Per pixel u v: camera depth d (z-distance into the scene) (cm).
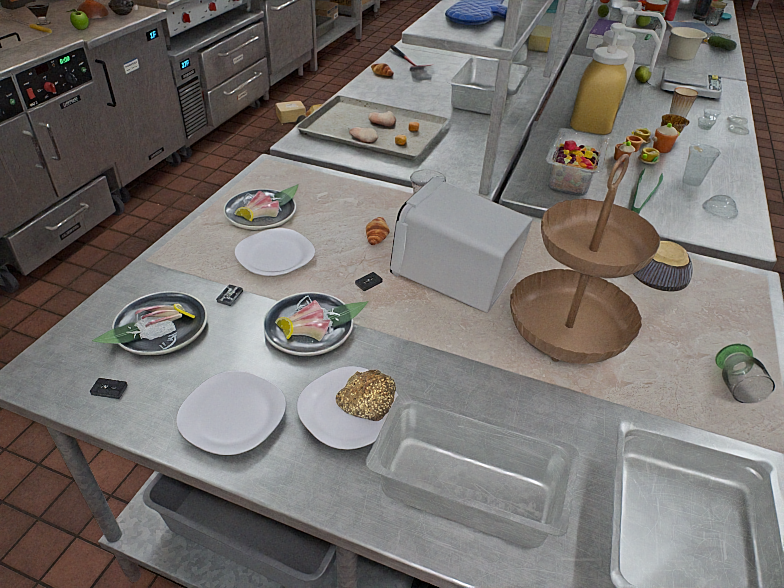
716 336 137.7
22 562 183.2
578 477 108.3
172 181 356.7
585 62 273.2
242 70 394.7
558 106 234.4
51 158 271.1
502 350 131.9
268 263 151.9
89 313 136.5
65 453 136.5
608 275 112.4
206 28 366.3
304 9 442.5
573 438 114.8
